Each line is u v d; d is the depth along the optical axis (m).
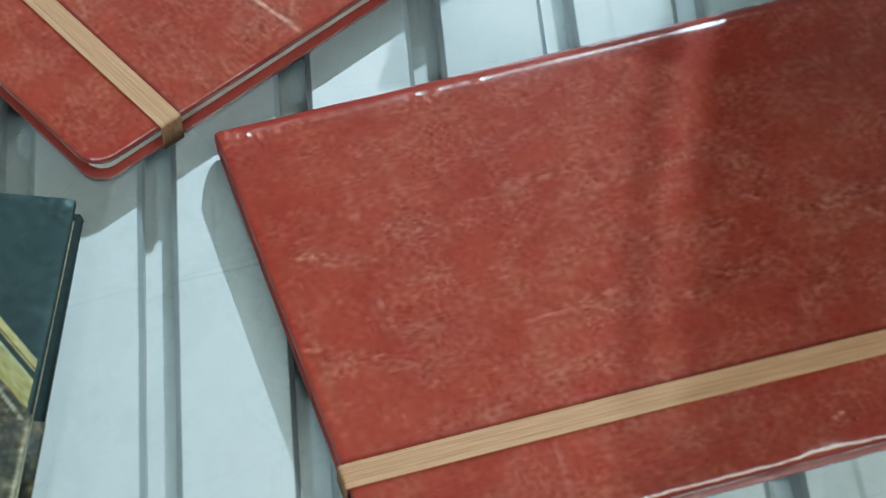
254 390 0.503
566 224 0.511
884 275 0.504
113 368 0.506
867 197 0.516
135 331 0.511
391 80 0.552
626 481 0.475
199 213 0.530
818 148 0.524
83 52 0.537
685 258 0.506
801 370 0.489
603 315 0.497
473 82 0.534
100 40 0.540
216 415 0.499
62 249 0.496
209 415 0.499
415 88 0.534
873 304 0.500
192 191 0.533
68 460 0.493
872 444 0.481
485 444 0.478
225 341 0.510
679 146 0.524
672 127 0.527
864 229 0.511
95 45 0.539
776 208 0.514
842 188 0.517
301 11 0.546
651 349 0.493
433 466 0.475
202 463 0.493
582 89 0.533
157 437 0.508
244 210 0.514
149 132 0.525
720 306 0.499
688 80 0.535
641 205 0.514
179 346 0.509
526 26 0.562
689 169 0.520
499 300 0.499
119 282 0.519
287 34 0.542
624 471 0.476
